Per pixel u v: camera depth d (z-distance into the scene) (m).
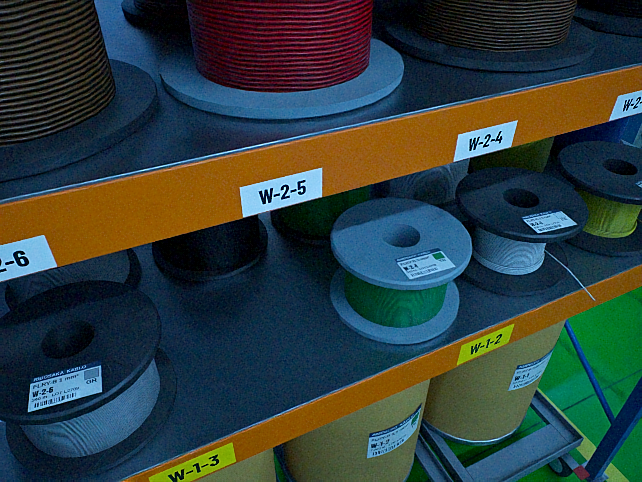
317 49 0.442
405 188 0.967
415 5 0.600
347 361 0.694
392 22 0.639
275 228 0.933
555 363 1.991
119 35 0.633
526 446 1.556
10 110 0.364
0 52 0.344
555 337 1.329
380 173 0.476
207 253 0.800
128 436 0.592
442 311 0.752
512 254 0.798
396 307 0.702
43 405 0.500
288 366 0.687
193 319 0.754
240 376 0.674
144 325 0.585
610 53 0.583
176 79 0.483
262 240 0.886
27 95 0.367
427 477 1.631
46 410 0.497
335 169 0.450
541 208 0.775
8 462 0.580
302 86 0.458
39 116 0.379
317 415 0.667
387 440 1.213
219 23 0.434
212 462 0.620
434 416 1.557
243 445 0.630
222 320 0.753
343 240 0.711
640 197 0.800
